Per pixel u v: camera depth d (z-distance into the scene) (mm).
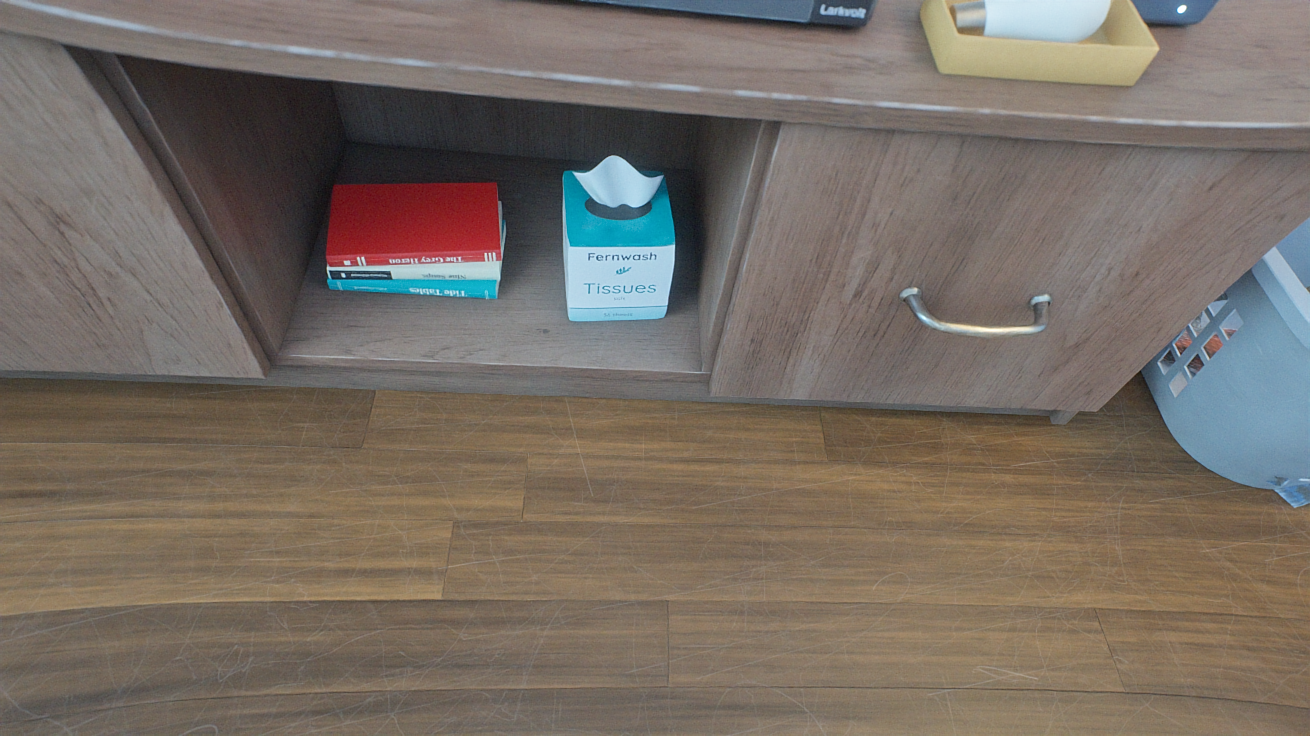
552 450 885
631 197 832
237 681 715
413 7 555
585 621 780
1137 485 955
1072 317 785
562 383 905
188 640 731
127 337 762
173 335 762
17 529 775
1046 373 864
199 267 688
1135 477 961
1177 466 978
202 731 692
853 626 810
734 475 894
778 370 843
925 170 625
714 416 937
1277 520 950
